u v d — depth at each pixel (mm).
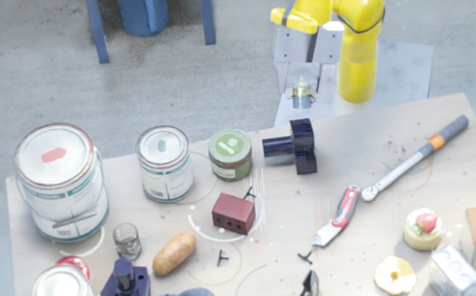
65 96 3436
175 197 2243
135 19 3507
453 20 3542
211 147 2247
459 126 2299
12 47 3584
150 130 2220
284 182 2269
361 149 2310
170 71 3474
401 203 2219
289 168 2290
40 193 2076
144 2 3443
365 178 2263
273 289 2113
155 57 3515
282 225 2204
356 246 2162
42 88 3463
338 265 2138
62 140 2128
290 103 2613
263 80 3428
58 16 3660
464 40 3485
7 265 3059
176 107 3381
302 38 1999
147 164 2163
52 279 2014
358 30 2391
